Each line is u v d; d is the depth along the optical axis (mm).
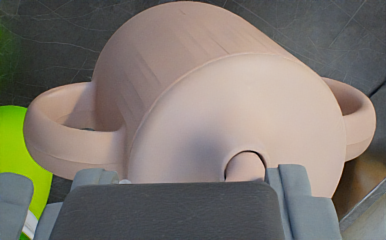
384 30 824
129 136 251
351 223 869
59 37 662
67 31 661
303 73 253
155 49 268
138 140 246
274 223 109
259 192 118
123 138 255
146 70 262
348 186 867
